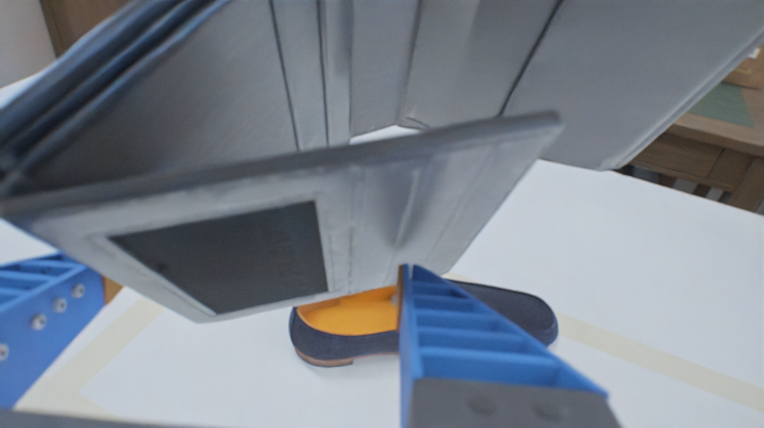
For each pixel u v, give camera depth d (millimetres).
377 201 103
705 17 124
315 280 156
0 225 638
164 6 89
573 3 128
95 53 83
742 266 702
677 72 143
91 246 92
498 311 540
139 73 90
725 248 729
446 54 161
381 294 560
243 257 120
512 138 89
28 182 84
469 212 123
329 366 520
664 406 521
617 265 681
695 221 773
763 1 117
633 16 128
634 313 617
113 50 86
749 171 1085
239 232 104
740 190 1114
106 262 101
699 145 1100
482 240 697
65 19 1980
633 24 130
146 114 98
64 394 475
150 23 89
